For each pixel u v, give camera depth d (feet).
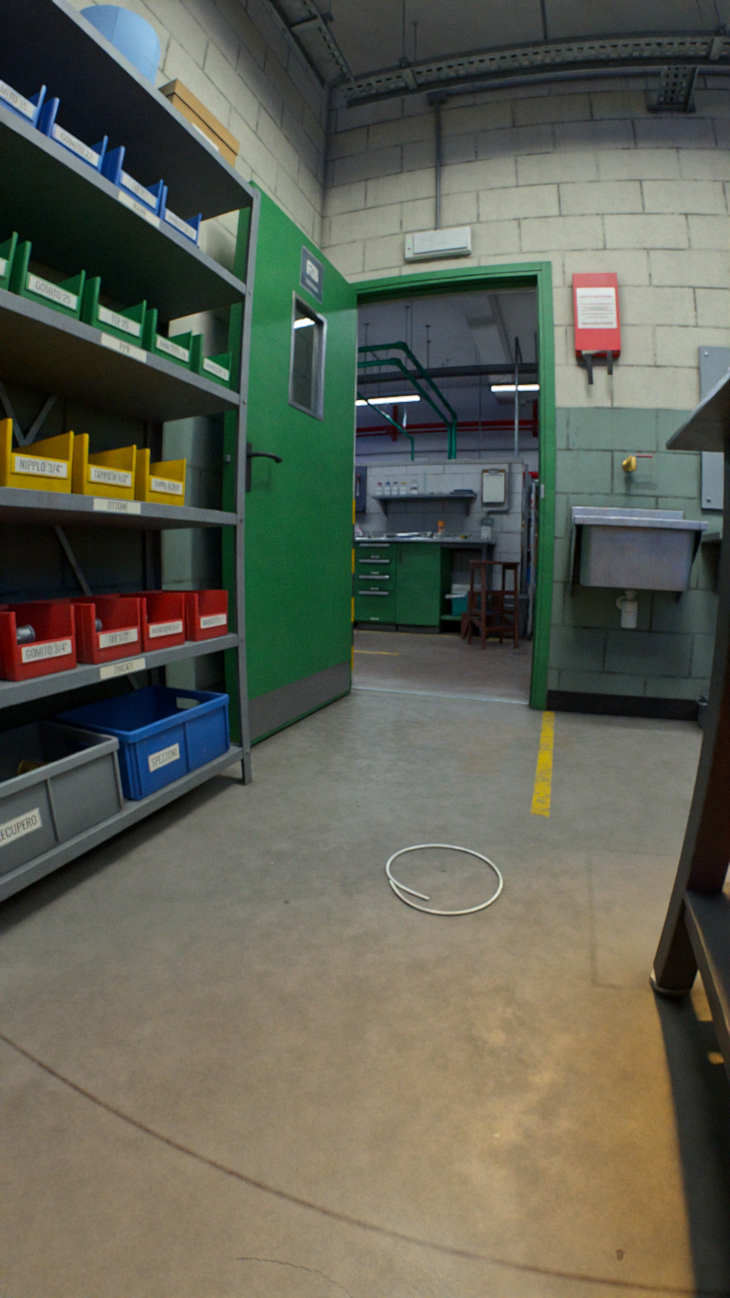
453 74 6.513
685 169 5.804
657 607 7.090
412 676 10.121
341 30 5.854
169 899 3.070
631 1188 1.287
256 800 4.640
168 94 3.027
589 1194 1.290
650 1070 1.805
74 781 3.043
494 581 17.017
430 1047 2.044
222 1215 1.215
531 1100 1.730
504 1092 1.781
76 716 4.037
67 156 2.212
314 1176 1.402
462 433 26.111
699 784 2.180
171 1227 1.142
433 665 11.247
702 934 1.824
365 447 27.812
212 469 5.907
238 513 4.568
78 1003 2.094
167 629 3.898
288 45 5.686
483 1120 1.650
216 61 4.425
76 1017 2.004
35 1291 0.837
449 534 17.247
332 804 4.630
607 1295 0.937
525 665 11.374
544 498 7.372
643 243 6.262
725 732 2.019
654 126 5.783
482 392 25.453
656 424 6.703
